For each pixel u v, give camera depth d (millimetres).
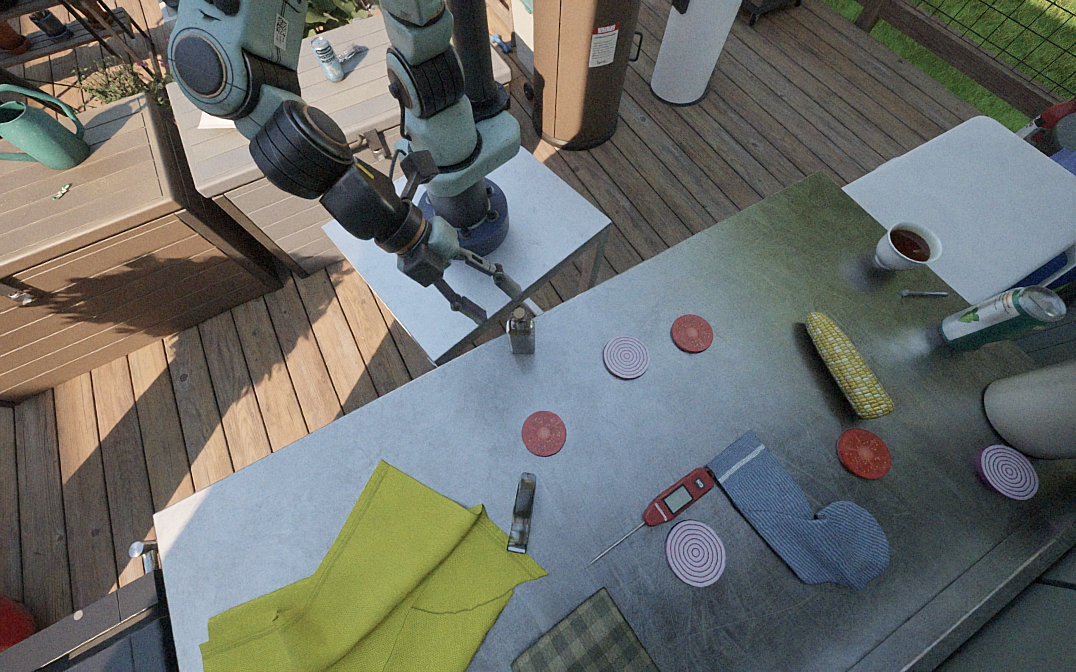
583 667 460
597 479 560
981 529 531
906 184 896
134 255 1280
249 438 1478
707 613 497
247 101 231
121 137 1279
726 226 725
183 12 214
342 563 516
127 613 531
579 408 599
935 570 513
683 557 514
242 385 1557
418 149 535
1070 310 1284
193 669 481
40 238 1128
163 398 1541
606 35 1521
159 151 1259
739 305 663
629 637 477
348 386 1552
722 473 555
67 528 1367
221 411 1518
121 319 1449
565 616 498
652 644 486
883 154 1986
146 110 1330
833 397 601
